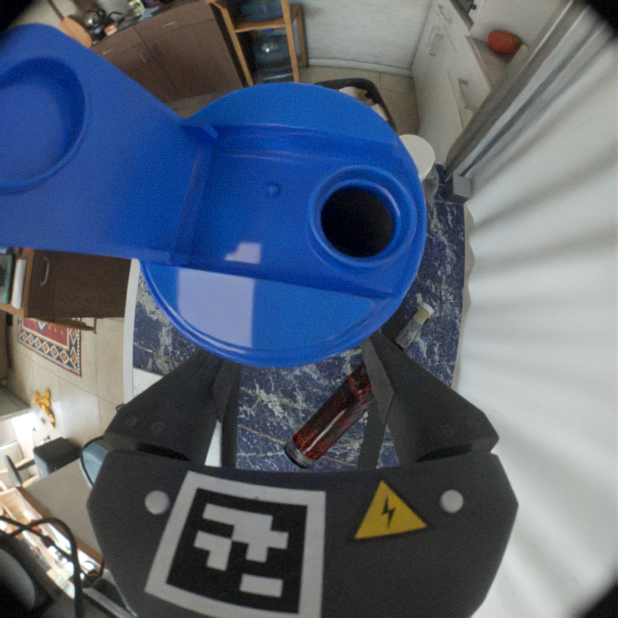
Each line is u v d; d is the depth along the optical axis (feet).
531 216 0.738
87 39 1.783
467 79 1.756
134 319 1.408
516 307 0.860
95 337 4.577
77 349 4.598
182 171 0.201
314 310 0.205
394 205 0.226
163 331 1.391
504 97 0.591
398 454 0.250
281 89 0.187
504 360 0.886
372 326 0.237
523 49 0.454
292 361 0.229
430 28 2.396
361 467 1.299
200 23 2.196
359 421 1.309
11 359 4.945
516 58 0.533
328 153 0.229
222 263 0.246
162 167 0.176
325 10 2.704
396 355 0.353
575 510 0.274
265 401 1.343
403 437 0.244
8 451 4.188
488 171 1.047
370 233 0.650
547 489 0.421
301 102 0.188
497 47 1.258
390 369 0.325
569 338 0.535
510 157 0.828
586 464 0.328
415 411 0.250
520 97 0.499
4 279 1.825
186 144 0.193
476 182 1.187
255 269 0.245
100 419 4.542
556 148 0.514
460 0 1.297
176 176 0.196
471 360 1.160
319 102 0.188
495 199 1.025
